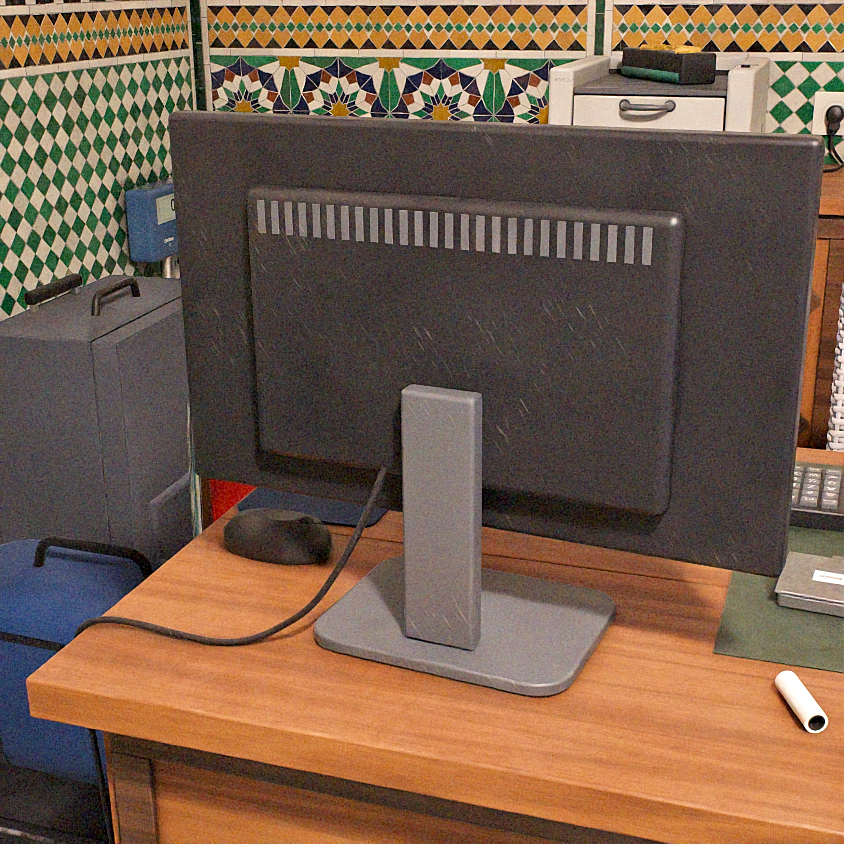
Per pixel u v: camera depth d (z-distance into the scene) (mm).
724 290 852
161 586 1123
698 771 855
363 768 899
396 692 953
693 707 930
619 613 1067
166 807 1041
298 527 1159
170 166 2858
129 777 1034
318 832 997
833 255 2212
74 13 2458
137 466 2161
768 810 815
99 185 2596
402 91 2791
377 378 965
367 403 975
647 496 900
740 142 818
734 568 911
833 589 1068
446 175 911
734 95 2183
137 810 1043
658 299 852
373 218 923
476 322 915
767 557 898
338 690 957
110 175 2631
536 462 929
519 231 879
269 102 2900
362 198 925
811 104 2528
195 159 997
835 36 2475
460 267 907
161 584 1127
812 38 2489
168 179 2786
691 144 831
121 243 2696
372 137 926
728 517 901
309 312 972
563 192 878
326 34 2805
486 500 981
